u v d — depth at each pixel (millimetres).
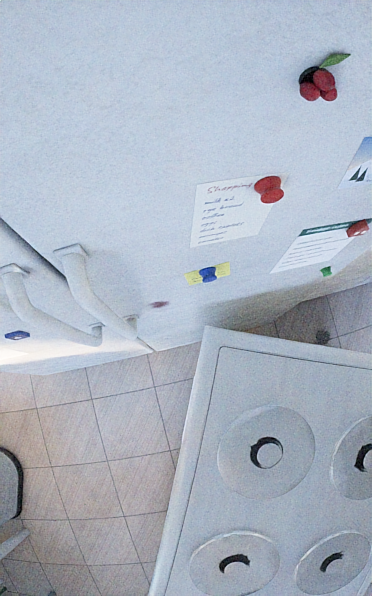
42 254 353
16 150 188
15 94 142
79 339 568
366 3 105
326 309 1716
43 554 1401
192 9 118
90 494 1513
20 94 144
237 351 789
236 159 268
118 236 359
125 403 1631
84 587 1343
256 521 684
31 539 1426
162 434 1591
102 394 1644
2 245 302
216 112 206
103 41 128
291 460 701
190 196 314
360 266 1111
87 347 1020
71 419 1613
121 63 147
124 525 1467
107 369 1673
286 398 759
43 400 1638
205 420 753
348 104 207
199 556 645
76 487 1522
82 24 113
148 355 1686
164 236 389
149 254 431
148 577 1374
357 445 700
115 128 200
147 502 1502
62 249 346
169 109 194
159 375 1662
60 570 1374
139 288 561
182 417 1609
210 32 136
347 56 150
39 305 514
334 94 176
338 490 674
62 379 1664
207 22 128
